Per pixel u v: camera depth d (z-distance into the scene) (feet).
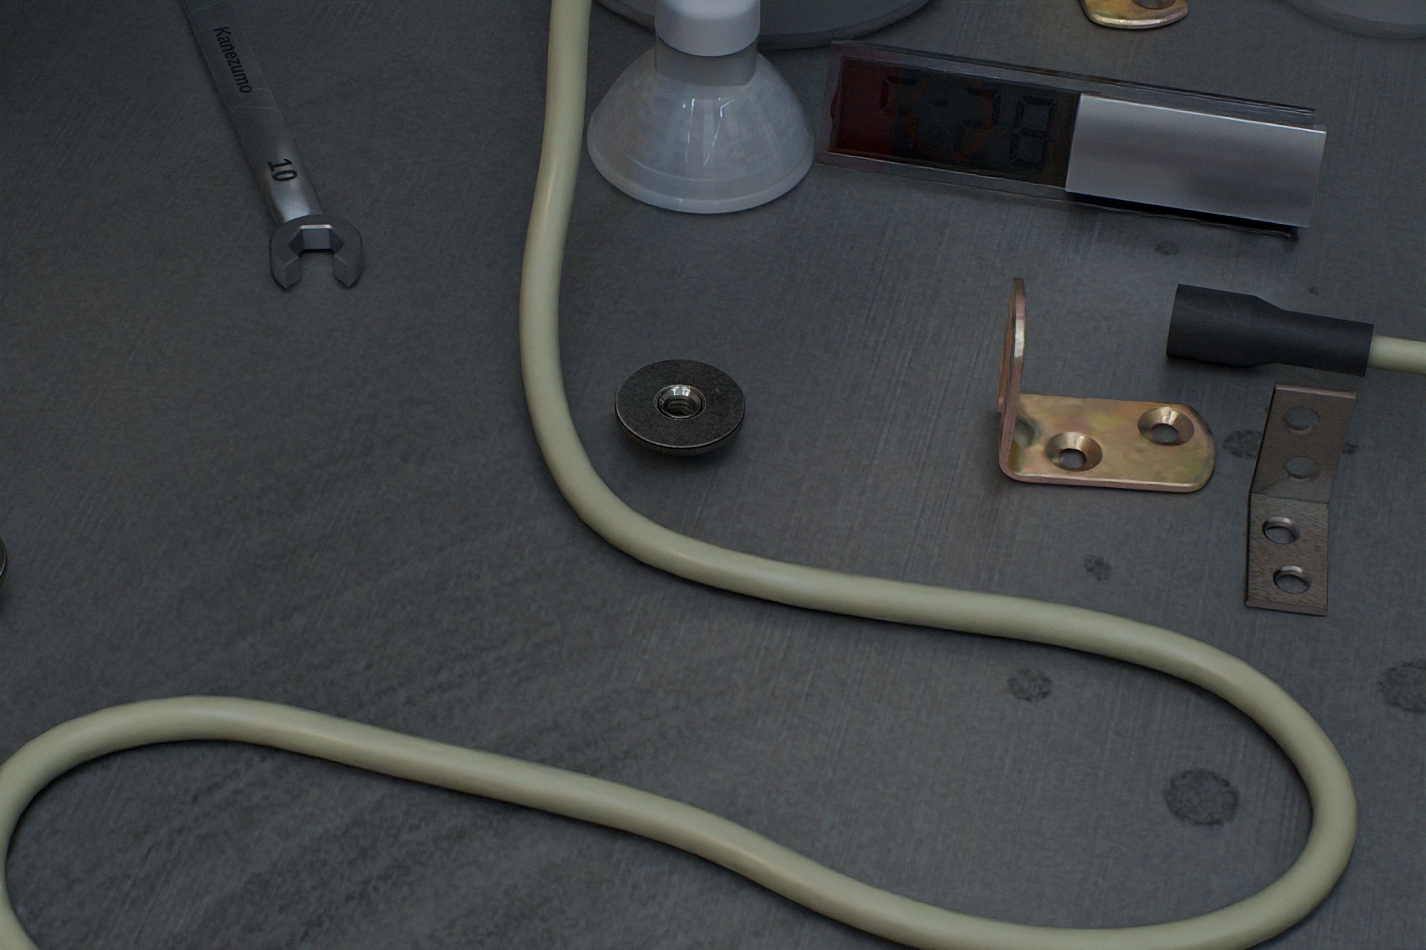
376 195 2.192
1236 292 2.155
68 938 1.732
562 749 1.842
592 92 2.283
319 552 1.947
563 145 2.042
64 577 1.924
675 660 1.895
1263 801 1.835
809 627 1.919
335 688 1.869
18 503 1.967
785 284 2.142
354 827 1.795
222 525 1.960
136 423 2.022
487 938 1.744
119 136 2.226
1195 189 2.169
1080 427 2.040
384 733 1.812
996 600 1.906
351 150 2.226
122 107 2.250
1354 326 2.063
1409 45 2.363
